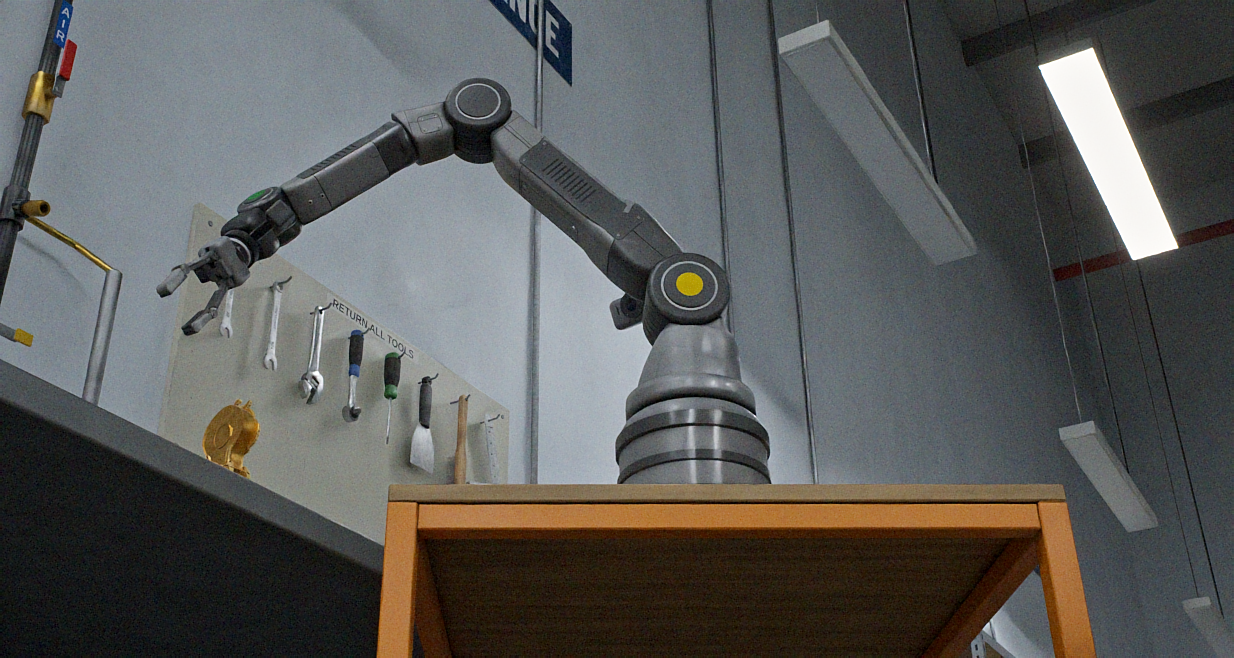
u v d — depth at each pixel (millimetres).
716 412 1436
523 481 3251
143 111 2462
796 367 5161
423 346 3037
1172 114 10896
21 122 2210
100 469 1235
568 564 1294
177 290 2416
